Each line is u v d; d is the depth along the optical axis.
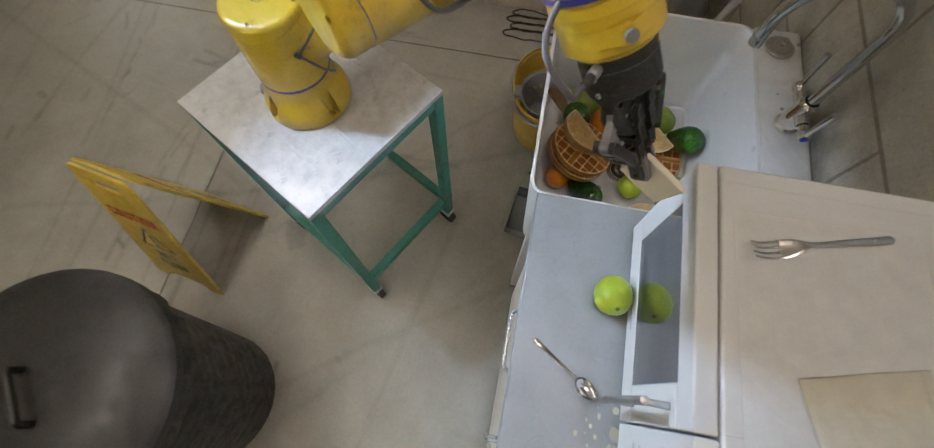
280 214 1.830
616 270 0.825
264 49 0.813
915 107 0.733
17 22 2.174
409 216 1.831
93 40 2.139
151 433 0.912
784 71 1.038
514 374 0.760
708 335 0.521
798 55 1.055
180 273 1.674
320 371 1.617
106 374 0.937
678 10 1.556
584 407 0.742
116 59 2.101
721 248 0.558
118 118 1.987
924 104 0.718
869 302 0.534
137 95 2.031
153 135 1.957
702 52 1.174
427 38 2.157
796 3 0.712
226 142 1.017
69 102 2.014
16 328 0.970
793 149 0.965
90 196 1.853
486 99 2.035
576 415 0.738
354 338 1.659
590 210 0.867
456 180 1.890
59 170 1.894
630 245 0.842
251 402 1.394
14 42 2.131
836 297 0.535
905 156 0.735
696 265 0.551
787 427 0.485
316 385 1.600
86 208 1.834
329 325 1.675
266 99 1.001
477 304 1.707
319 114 0.997
